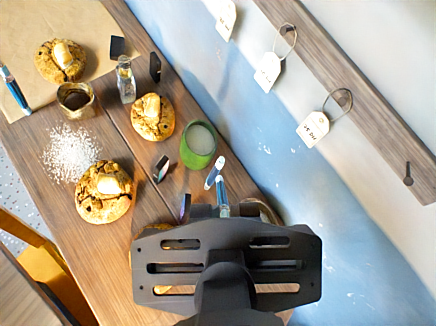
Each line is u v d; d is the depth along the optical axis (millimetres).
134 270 176
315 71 311
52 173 418
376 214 355
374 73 278
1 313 371
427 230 311
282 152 445
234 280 135
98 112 488
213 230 171
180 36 523
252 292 138
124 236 417
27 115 441
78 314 912
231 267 137
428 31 229
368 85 275
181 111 555
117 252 404
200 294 130
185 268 190
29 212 1112
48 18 534
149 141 500
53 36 521
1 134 415
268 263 190
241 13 379
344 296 492
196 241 188
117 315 371
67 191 415
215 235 171
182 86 584
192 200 481
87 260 386
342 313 522
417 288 358
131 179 458
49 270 934
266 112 431
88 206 402
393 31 249
